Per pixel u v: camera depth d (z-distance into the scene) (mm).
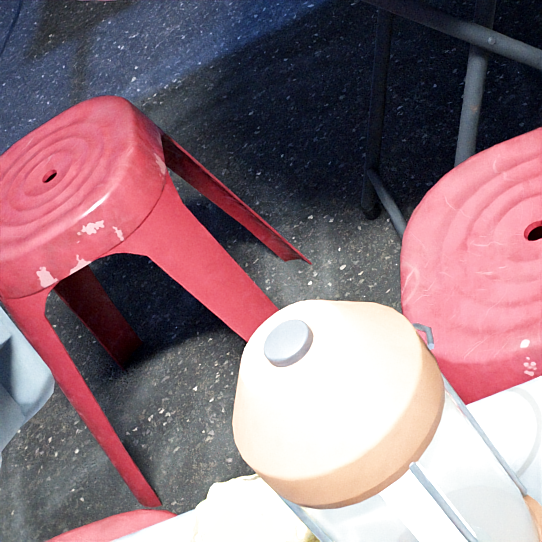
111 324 2063
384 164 2094
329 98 2307
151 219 1617
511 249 1148
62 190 1649
